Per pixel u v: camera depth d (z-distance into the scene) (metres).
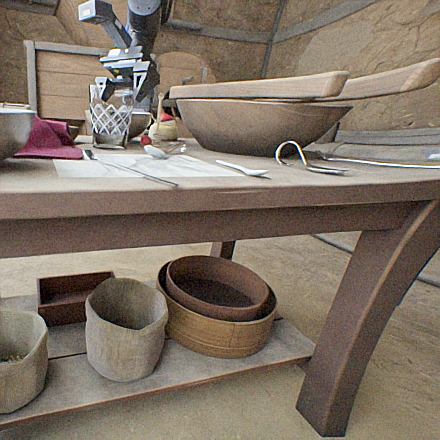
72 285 0.846
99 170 0.388
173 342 0.704
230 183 0.356
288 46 2.811
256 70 3.066
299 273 1.366
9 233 0.339
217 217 0.410
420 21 2.106
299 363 0.726
